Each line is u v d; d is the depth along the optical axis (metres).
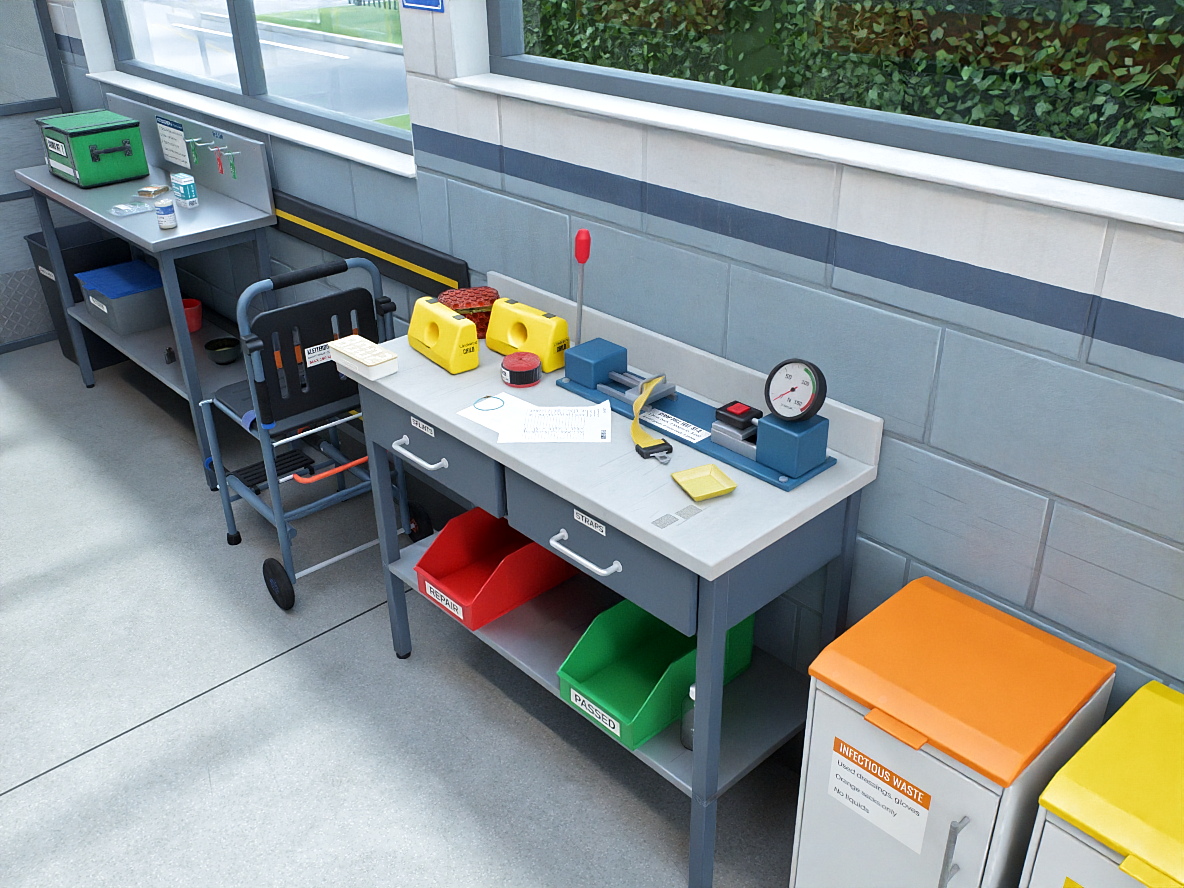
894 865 1.664
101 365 4.339
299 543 3.192
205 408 2.977
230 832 2.233
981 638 1.667
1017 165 1.617
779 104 1.902
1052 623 1.733
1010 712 1.522
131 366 4.365
